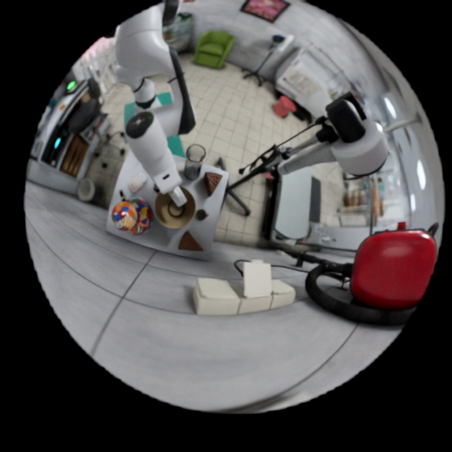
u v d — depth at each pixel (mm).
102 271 158
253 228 1519
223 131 1510
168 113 239
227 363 74
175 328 122
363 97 1222
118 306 103
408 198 1805
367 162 207
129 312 107
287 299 254
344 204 2624
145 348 57
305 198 1511
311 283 295
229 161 1494
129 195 459
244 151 1589
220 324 164
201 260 556
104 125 839
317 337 111
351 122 200
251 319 192
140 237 461
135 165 478
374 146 170
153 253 433
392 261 113
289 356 81
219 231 1364
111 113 919
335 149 301
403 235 105
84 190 689
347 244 1528
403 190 2102
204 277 374
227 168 1475
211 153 1421
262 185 1631
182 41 1029
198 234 564
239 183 1023
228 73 1704
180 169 562
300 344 104
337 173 2636
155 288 216
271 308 234
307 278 327
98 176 879
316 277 319
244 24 733
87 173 803
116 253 277
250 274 250
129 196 458
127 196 454
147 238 474
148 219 401
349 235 1542
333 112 222
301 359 68
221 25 776
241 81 1783
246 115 1686
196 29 826
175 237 524
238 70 1821
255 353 96
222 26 804
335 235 1810
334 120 236
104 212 737
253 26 761
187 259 511
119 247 329
